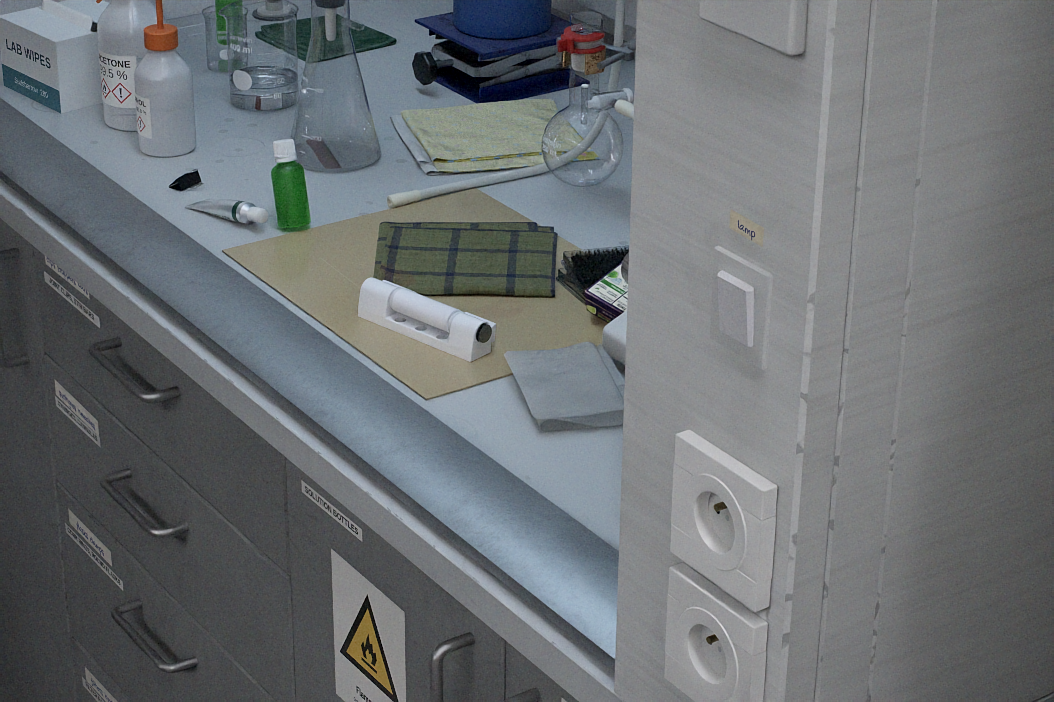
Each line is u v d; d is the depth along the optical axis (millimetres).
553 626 1602
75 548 2484
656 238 1352
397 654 1862
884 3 1190
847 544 1343
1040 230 1336
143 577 2326
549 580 1616
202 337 1996
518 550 1650
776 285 1266
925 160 1255
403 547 1743
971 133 1268
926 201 1268
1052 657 1515
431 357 1982
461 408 1901
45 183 2284
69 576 2526
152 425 2199
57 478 2477
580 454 1831
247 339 1962
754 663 1358
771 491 1308
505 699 1668
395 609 1845
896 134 1233
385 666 1888
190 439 2126
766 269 1270
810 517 1313
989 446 1387
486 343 1982
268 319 1999
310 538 1952
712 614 1379
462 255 2171
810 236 1230
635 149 1348
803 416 1278
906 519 1367
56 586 2574
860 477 1326
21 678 2780
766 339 1283
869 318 1277
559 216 2280
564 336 2023
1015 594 1463
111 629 2450
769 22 1195
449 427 1832
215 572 2156
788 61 1209
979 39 1243
